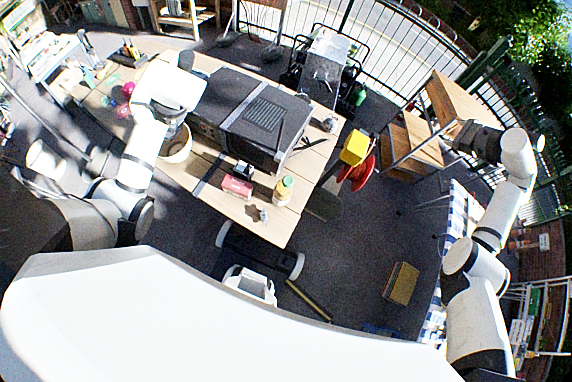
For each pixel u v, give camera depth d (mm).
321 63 1002
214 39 2142
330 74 1052
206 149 727
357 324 1199
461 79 1354
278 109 664
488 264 177
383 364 52
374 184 1672
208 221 1327
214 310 56
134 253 63
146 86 254
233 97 657
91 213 159
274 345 52
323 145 823
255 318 61
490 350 71
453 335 133
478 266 183
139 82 245
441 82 929
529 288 755
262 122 632
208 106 626
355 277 1342
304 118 669
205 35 2167
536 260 1337
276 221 673
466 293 167
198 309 53
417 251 1500
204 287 64
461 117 808
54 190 1080
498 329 86
